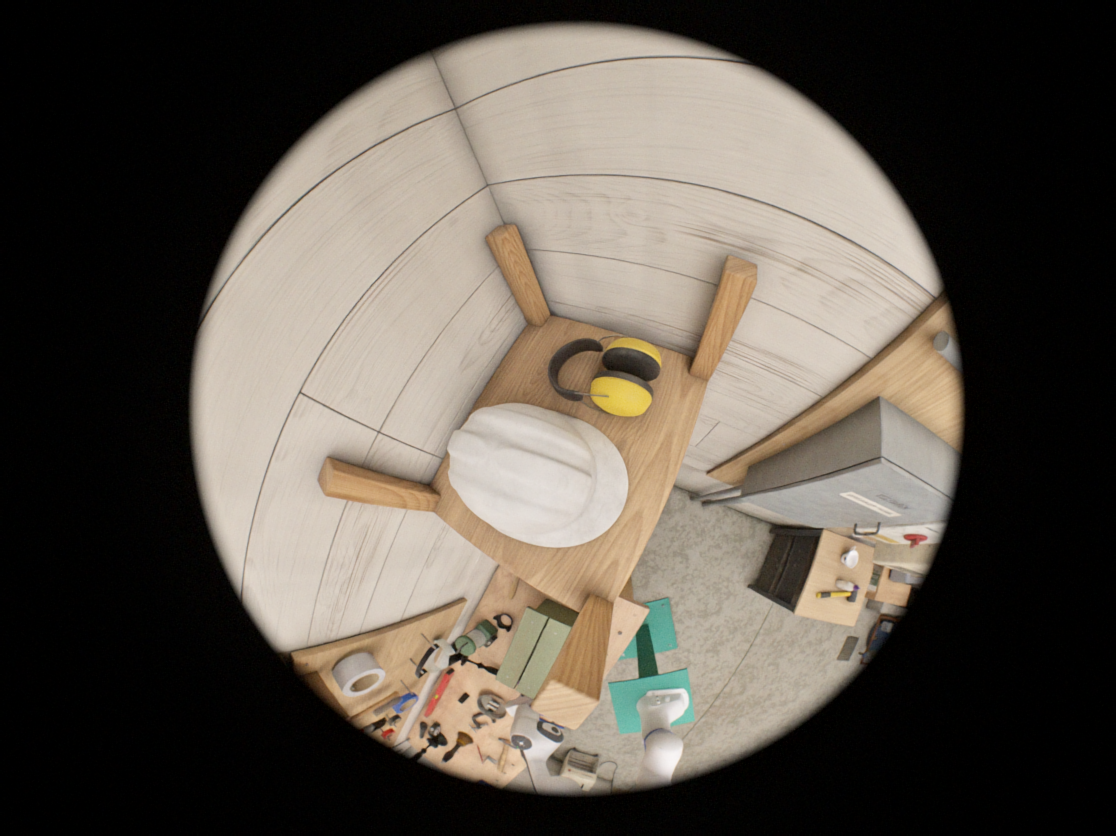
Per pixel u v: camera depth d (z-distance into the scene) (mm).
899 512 230
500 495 272
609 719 1025
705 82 86
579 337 503
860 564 706
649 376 399
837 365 269
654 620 1359
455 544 588
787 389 388
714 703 931
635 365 387
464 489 285
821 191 116
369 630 325
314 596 209
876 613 785
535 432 299
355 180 138
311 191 105
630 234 299
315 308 171
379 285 234
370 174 147
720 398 545
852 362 244
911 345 137
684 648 1222
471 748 479
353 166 126
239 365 107
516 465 276
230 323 87
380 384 290
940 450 150
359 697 245
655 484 371
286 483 178
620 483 371
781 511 616
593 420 430
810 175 111
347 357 231
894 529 311
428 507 396
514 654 577
